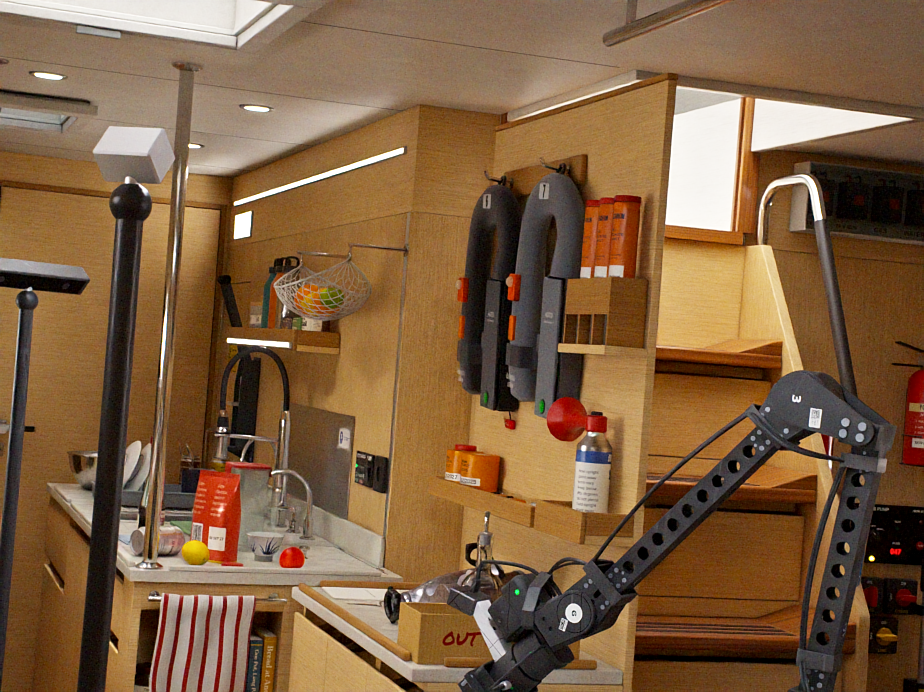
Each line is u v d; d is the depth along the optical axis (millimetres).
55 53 3707
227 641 3644
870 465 1981
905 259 4430
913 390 4362
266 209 5568
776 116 4114
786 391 2012
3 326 5895
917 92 3356
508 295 3461
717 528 3813
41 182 5943
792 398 2007
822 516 1998
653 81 3040
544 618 2160
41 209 5929
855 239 4380
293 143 4965
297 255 5092
